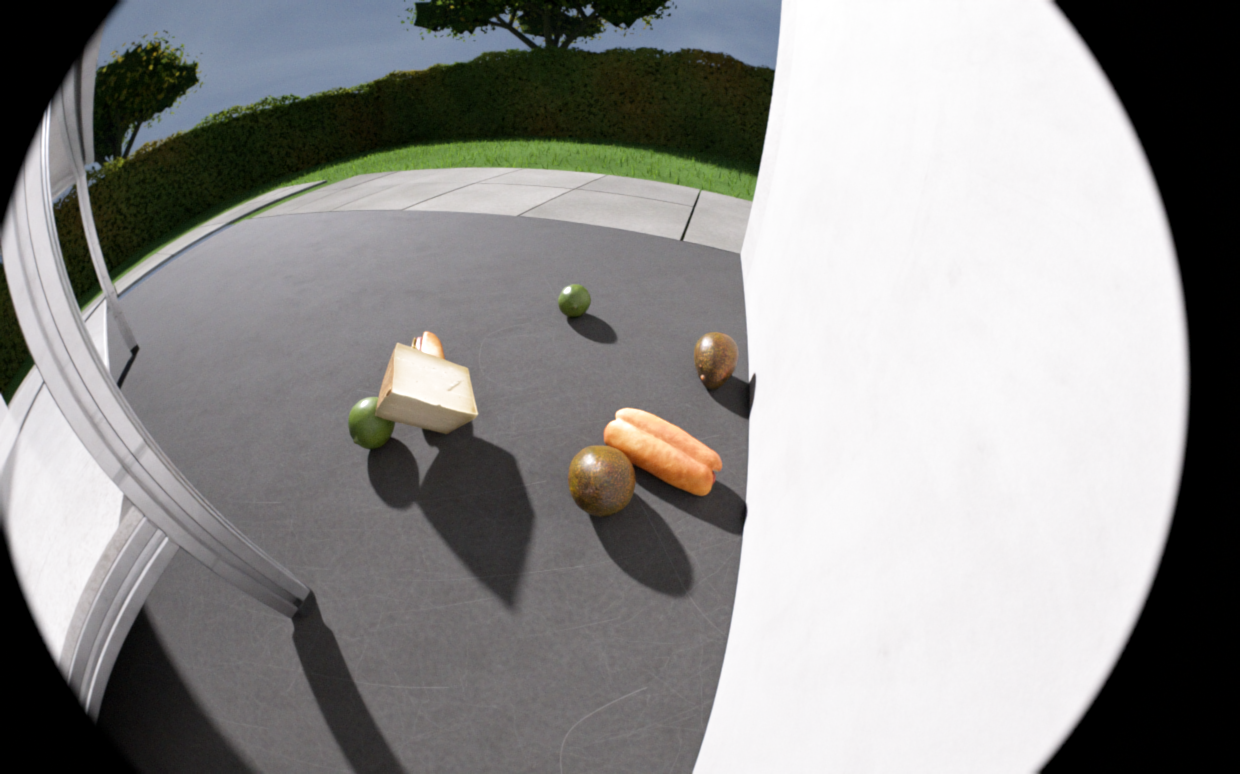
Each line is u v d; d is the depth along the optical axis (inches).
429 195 63.00
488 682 9.58
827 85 11.76
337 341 24.34
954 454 3.91
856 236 9.45
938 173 4.65
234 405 18.18
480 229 44.47
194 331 25.31
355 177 100.16
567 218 49.14
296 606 9.52
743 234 50.37
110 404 3.09
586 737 8.22
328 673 8.41
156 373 19.59
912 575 3.93
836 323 10.51
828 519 7.82
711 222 53.65
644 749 7.83
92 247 11.22
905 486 5.09
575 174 81.99
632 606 12.24
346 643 9.60
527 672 10.04
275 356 22.58
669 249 41.34
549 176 78.42
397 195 65.46
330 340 24.41
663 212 55.70
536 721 8.61
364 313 27.55
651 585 12.93
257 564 7.76
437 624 11.04
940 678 2.09
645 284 33.17
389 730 7.36
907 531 4.56
